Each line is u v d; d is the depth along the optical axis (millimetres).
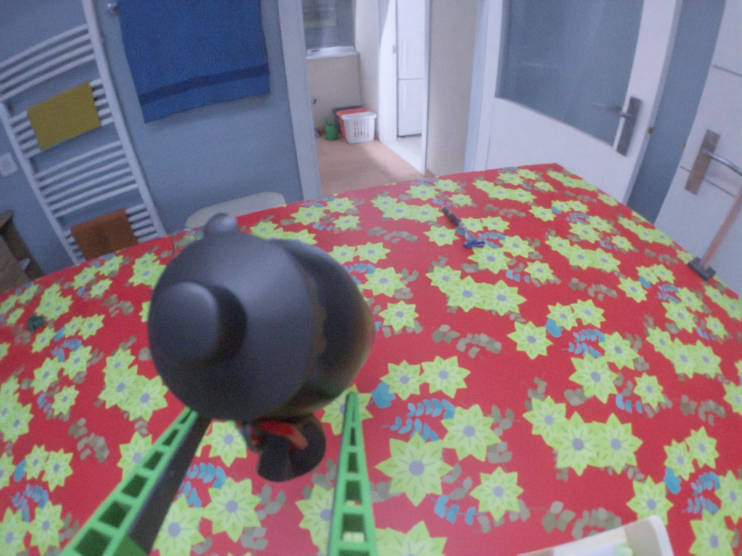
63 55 675
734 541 164
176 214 1302
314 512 270
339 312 111
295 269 82
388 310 468
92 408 340
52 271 1179
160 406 353
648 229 617
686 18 556
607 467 273
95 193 1085
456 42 1738
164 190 1215
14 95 659
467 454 309
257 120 1190
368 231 620
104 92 826
